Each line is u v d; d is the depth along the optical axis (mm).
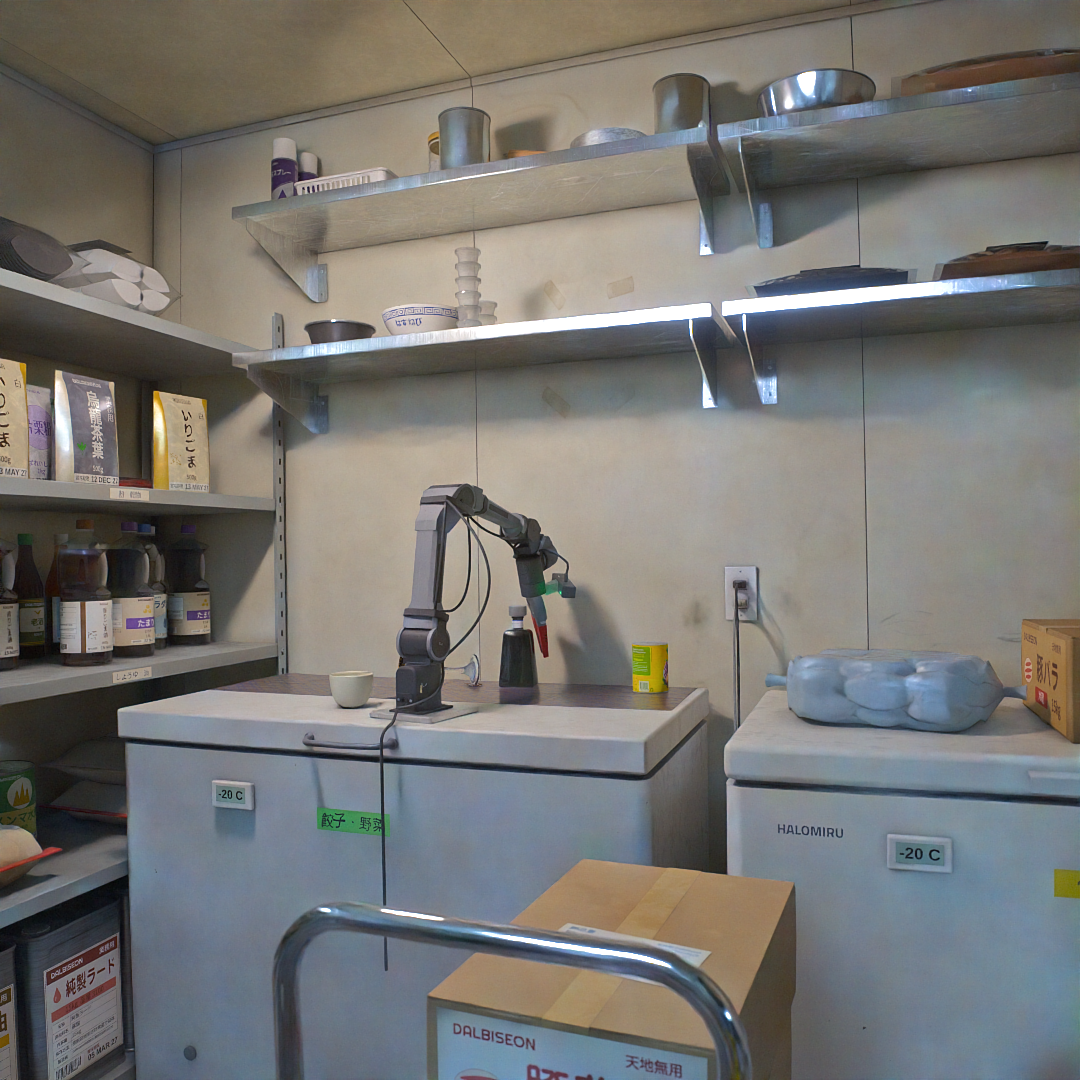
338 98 2386
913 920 1338
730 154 1866
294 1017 810
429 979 1600
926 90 1707
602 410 2187
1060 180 1860
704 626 2106
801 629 2034
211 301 2565
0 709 2143
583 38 2123
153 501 2004
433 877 1597
